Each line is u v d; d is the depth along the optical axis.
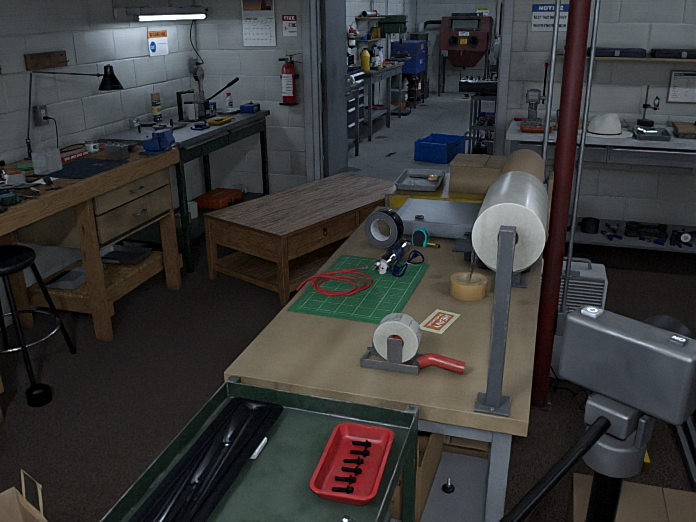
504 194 1.285
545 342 2.728
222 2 5.121
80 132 4.090
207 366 3.224
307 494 1.148
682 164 3.905
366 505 1.120
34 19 3.619
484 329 1.667
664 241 4.251
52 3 3.736
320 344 1.605
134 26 4.500
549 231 2.573
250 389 1.417
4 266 2.873
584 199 4.807
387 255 2.021
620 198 4.725
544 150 2.337
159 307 3.875
